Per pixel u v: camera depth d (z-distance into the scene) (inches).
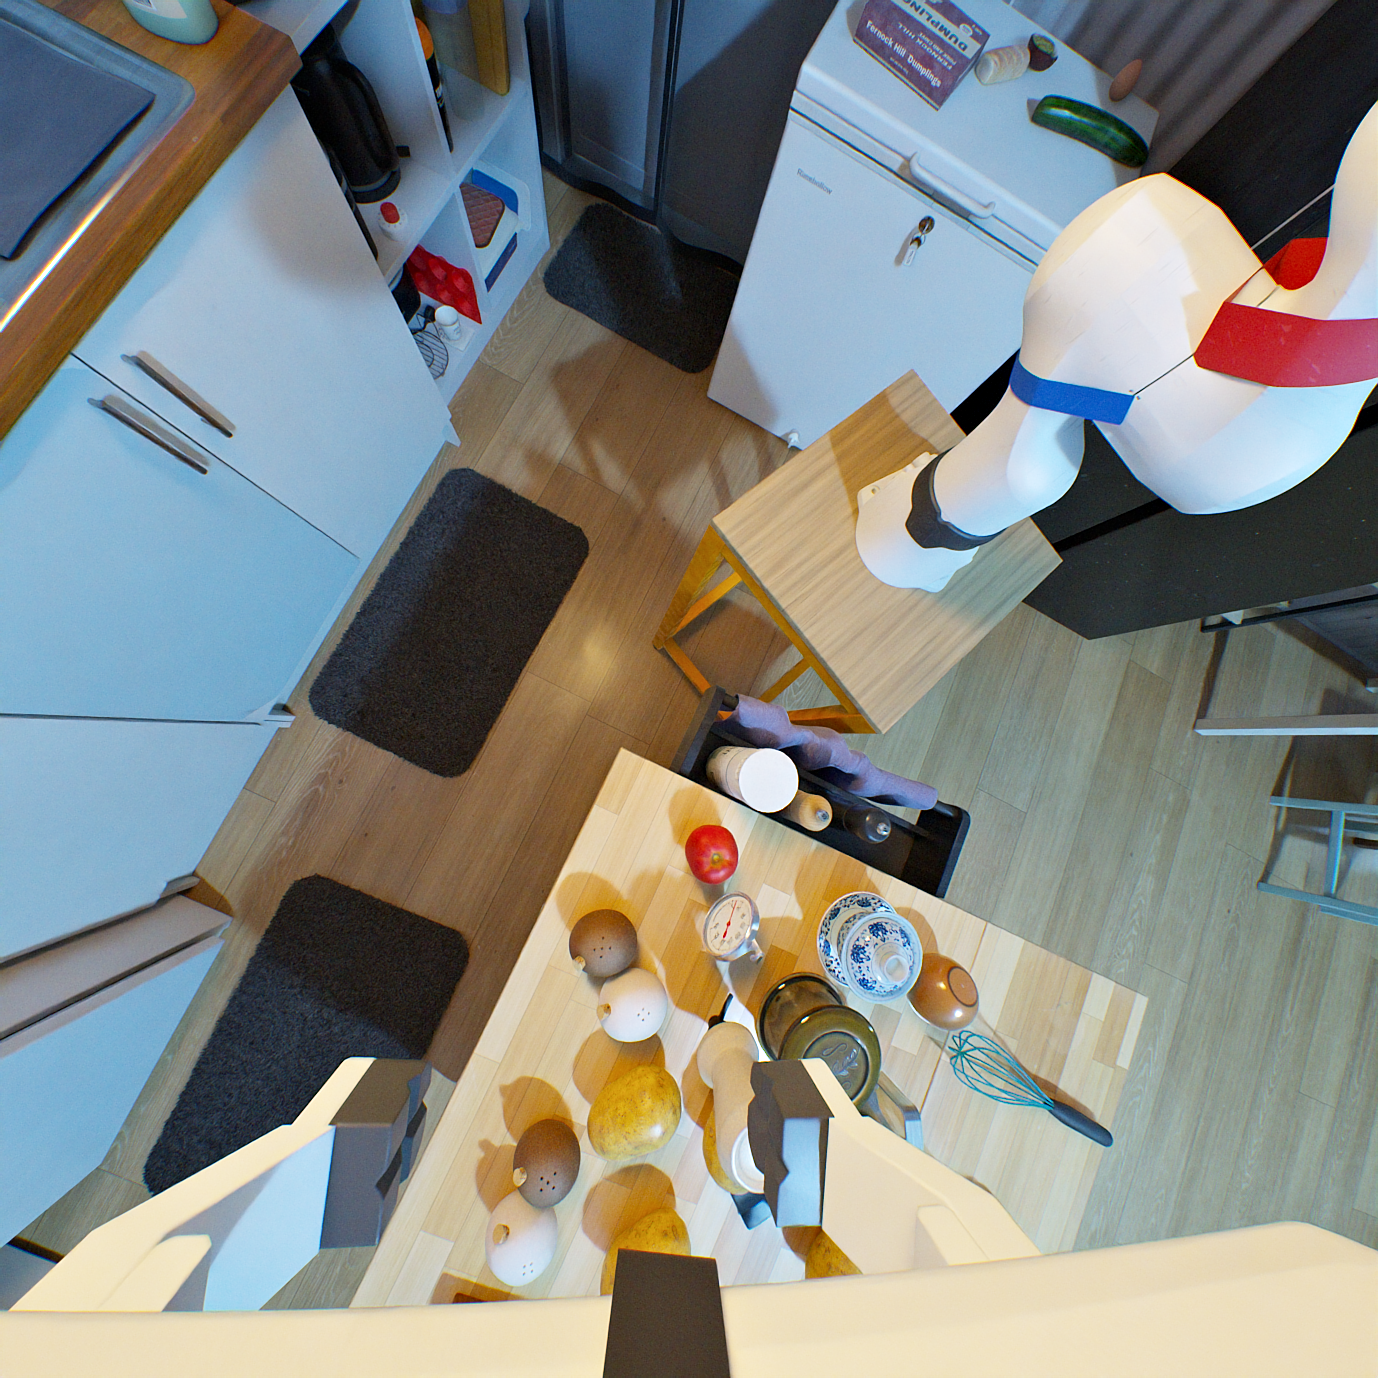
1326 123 25.93
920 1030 22.31
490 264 54.31
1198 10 32.61
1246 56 33.42
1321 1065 67.52
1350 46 26.43
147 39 21.87
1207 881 67.50
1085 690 67.50
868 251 39.11
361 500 45.05
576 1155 18.29
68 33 21.25
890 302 41.99
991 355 42.21
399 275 48.11
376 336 37.88
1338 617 71.70
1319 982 68.90
